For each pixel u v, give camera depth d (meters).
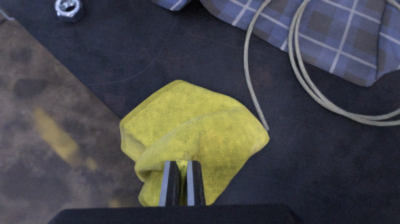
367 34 0.257
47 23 0.236
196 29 0.246
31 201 1.002
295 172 0.219
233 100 0.215
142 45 0.238
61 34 0.235
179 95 0.221
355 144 0.229
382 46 0.252
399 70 0.251
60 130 1.076
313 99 0.237
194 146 0.176
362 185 0.220
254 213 0.105
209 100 0.218
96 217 0.098
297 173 0.219
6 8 0.237
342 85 0.242
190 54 0.239
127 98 0.224
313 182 0.218
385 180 0.223
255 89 0.235
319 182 0.218
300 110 0.233
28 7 0.239
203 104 0.219
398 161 0.228
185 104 0.220
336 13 0.261
